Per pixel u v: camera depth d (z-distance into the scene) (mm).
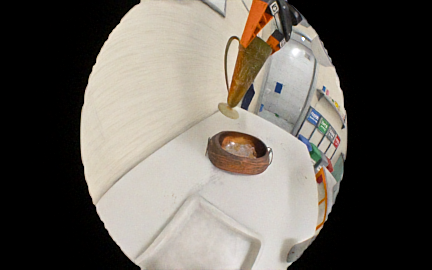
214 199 191
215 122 472
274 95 2713
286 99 2417
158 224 120
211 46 316
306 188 175
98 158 82
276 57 1992
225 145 274
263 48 86
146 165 229
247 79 131
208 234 127
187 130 397
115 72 86
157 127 278
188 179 224
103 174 98
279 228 115
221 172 252
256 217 152
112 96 104
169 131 336
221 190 210
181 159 273
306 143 813
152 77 192
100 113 78
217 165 233
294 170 249
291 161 286
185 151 301
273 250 74
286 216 133
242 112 624
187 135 369
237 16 307
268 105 3061
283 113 2713
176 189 197
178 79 274
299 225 91
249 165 202
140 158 246
